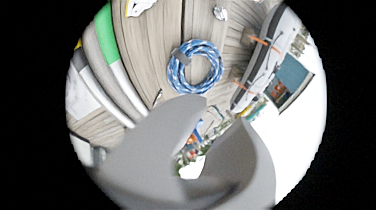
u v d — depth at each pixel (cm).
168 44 14.7
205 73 28.2
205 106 5.3
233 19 60.9
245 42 90.2
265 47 58.4
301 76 98.7
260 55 70.6
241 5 40.8
